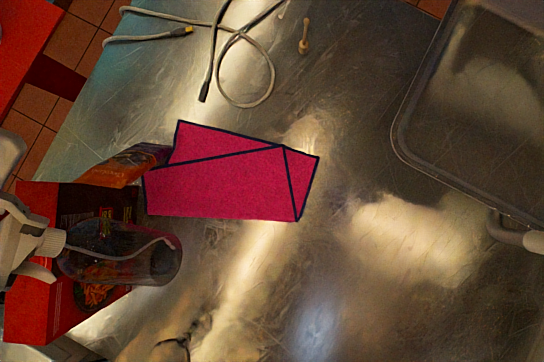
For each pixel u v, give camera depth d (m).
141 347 0.576
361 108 0.608
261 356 0.575
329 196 0.596
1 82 0.705
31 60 0.708
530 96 0.374
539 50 0.378
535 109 0.373
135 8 0.610
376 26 0.620
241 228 0.592
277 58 0.615
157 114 0.607
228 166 0.595
